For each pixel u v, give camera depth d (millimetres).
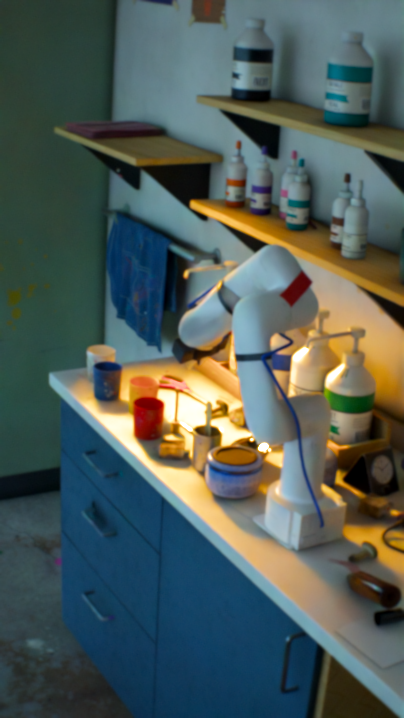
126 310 3435
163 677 2404
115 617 2624
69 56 3438
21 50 3350
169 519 2259
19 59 3358
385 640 1674
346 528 2036
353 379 2267
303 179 2438
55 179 3569
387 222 2346
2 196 3498
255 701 2013
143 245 3248
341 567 1897
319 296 2623
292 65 2590
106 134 3136
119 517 2509
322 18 2449
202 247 3126
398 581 1856
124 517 2485
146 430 2358
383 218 2357
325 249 2324
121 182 3576
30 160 3502
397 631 1700
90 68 3488
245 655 2027
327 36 2443
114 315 3762
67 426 2745
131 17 3360
